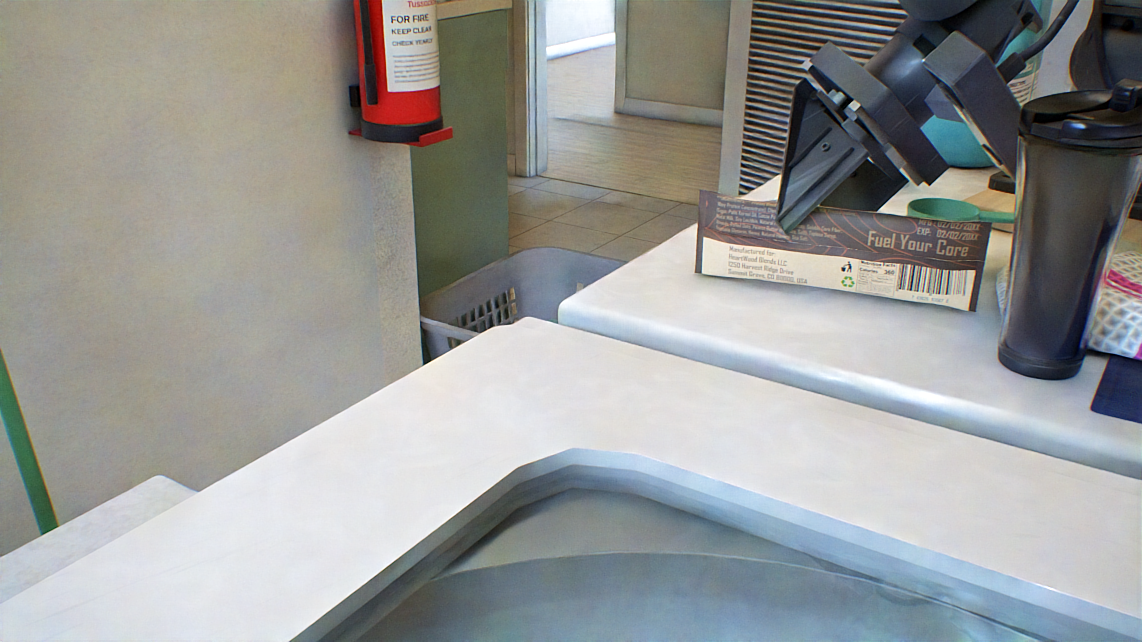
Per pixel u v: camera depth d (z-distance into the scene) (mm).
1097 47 758
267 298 1848
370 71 1779
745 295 686
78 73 1452
